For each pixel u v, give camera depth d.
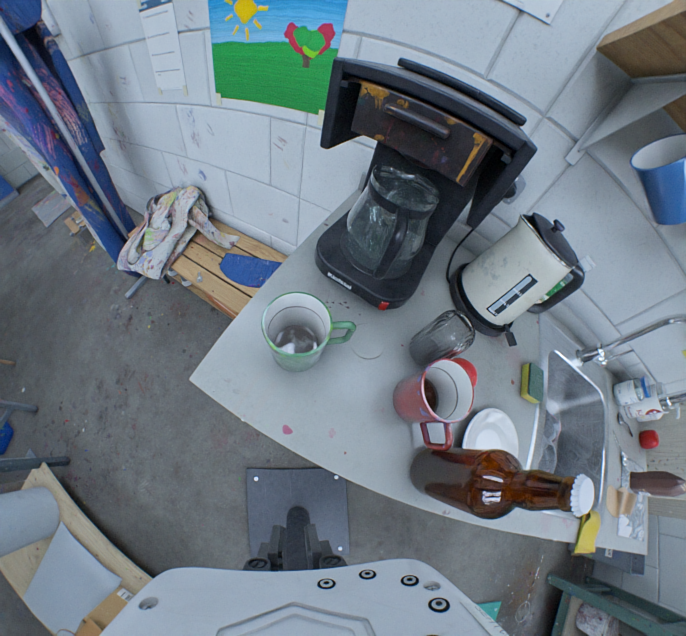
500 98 0.252
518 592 0.699
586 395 0.476
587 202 0.288
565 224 0.354
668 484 0.204
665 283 0.246
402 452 0.295
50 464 0.523
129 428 0.856
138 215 1.466
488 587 0.732
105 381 0.914
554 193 0.325
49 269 1.058
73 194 0.572
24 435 0.581
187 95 0.475
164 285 1.254
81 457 0.687
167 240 0.809
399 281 0.380
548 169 0.299
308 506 0.895
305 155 0.558
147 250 0.827
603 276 0.362
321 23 0.248
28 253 1.043
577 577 0.713
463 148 0.152
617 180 0.218
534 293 0.309
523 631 0.541
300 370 0.308
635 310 0.341
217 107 0.502
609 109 0.147
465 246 0.530
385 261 0.282
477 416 0.319
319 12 0.228
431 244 0.444
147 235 0.781
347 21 0.235
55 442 0.655
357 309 0.386
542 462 0.457
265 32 0.282
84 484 0.630
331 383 0.323
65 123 0.391
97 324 1.030
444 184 0.331
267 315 0.258
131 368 0.993
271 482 0.917
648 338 0.347
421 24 0.203
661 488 0.216
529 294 0.314
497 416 0.329
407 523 0.926
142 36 0.294
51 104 0.277
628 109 0.116
